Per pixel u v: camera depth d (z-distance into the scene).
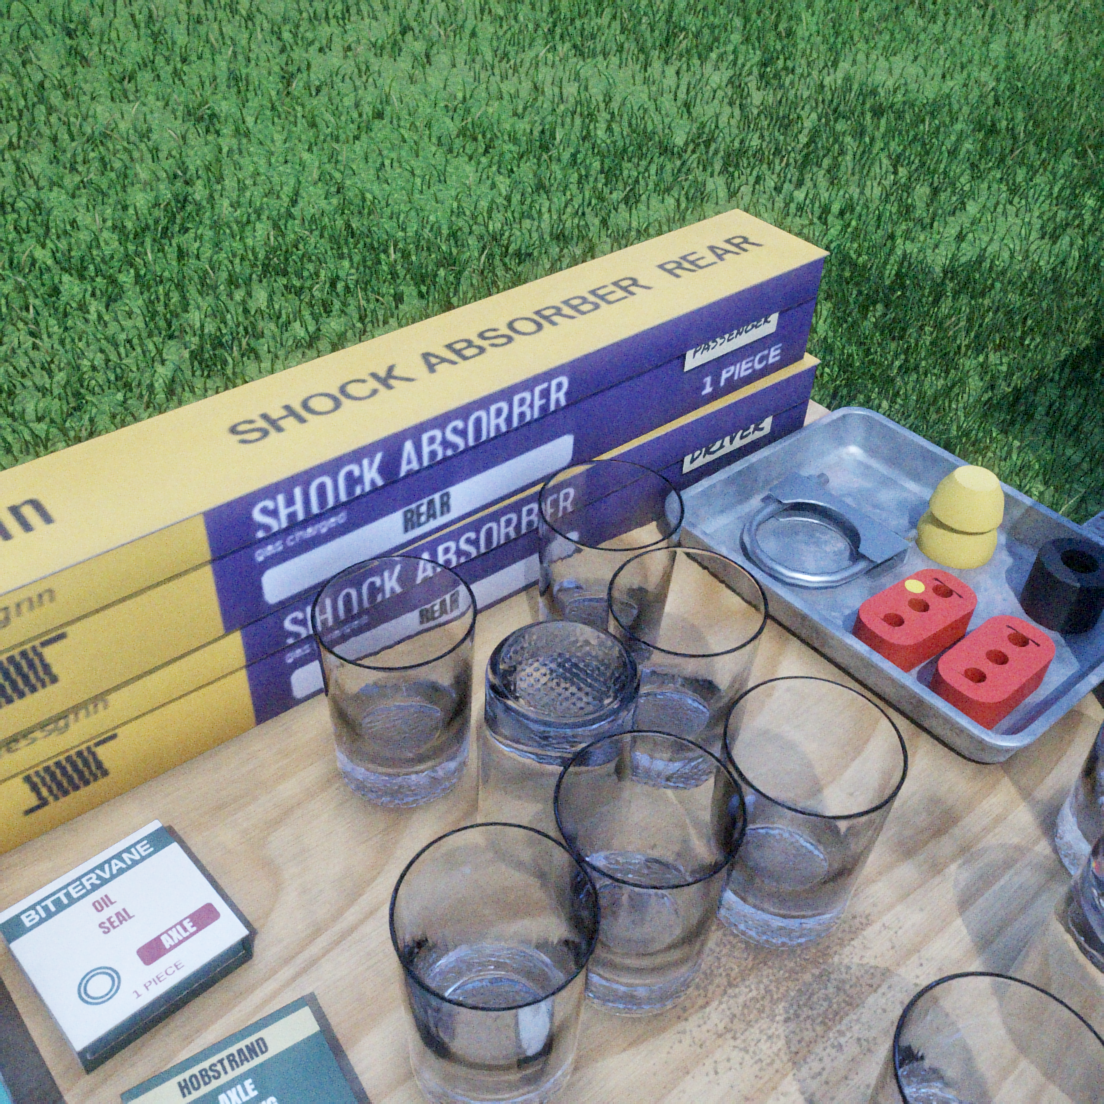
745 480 0.794
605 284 0.705
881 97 3.334
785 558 0.762
